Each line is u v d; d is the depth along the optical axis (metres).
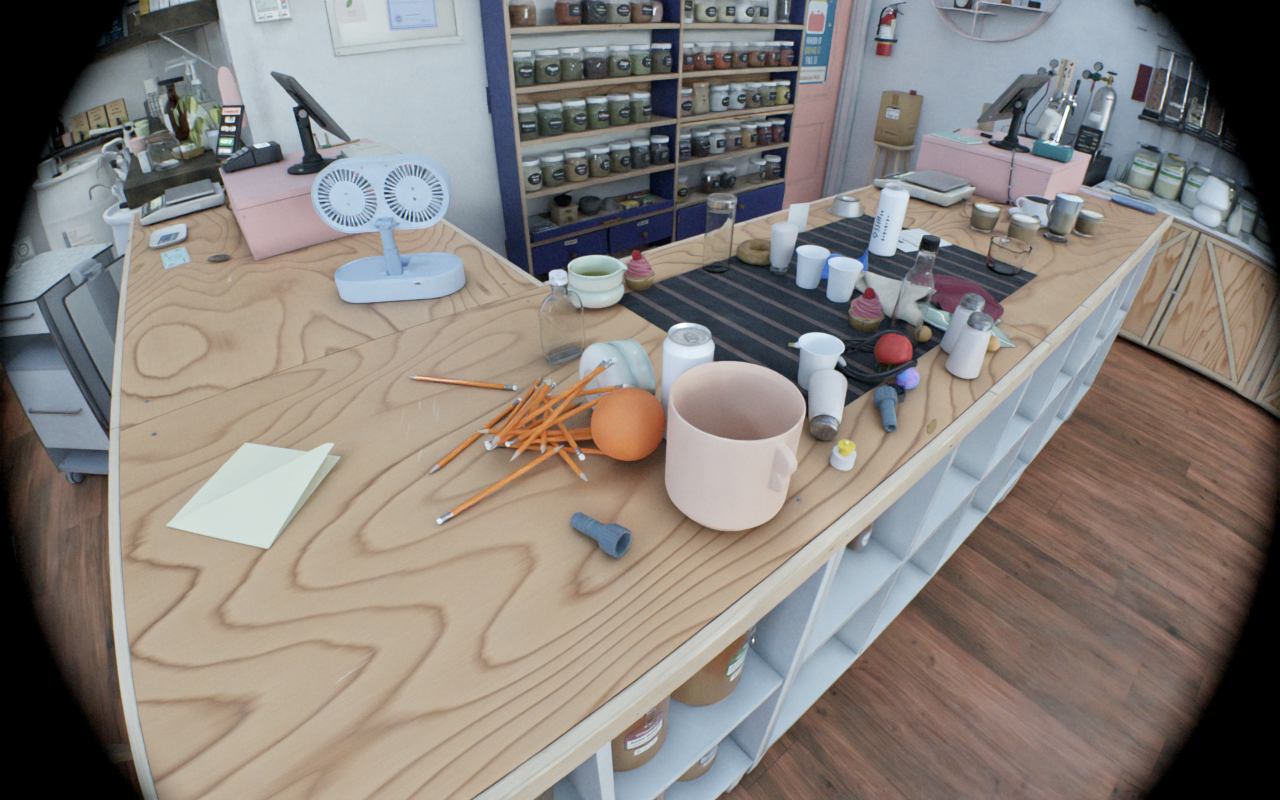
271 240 1.316
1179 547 1.808
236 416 0.822
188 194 1.631
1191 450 2.242
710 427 0.730
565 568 0.615
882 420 0.817
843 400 0.806
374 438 0.787
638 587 0.596
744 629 0.592
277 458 0.747
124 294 1.184
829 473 0.739
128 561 0.594
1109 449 2.257
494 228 2.881
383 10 2.075
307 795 0.417
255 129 2.004
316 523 0.658
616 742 0.737
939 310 1.072
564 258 2.947
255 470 0.727
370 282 1.099
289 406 0.844
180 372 0.918
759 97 3.301
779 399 0.663
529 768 0.448
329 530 0.650
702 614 0.571
